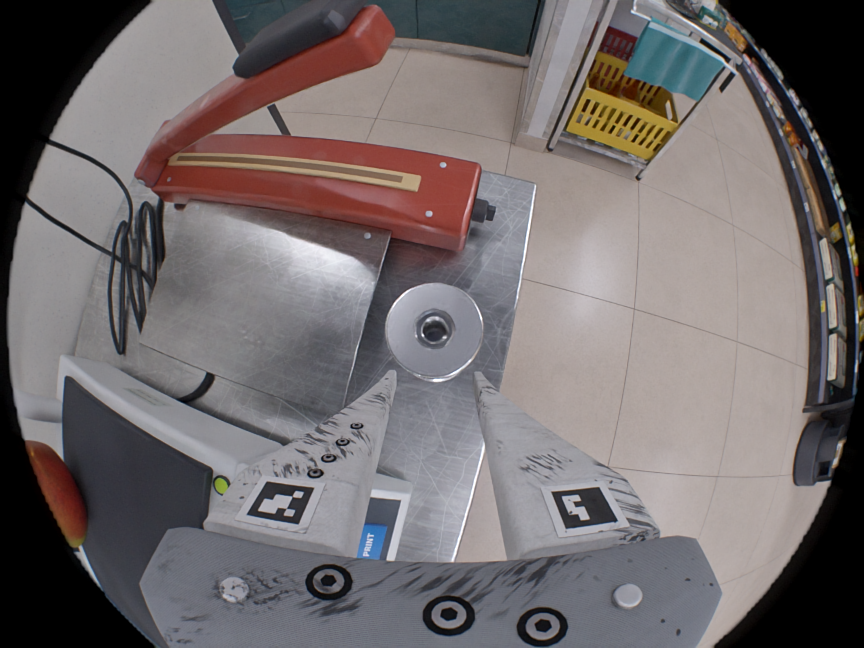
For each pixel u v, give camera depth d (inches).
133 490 7.22
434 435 11.91
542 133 49.78
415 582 1.99
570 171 53.46
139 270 12.65
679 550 1.98
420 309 8.34
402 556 11.05
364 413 4.89
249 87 6.89
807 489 40.42
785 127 49.41
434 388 12.21
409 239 12.58
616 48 48.24
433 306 8.35
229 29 16.74
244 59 5.74
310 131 55.27
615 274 50.04
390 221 11.56
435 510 11.39
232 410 12.03
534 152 54.11
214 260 11.97
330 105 56.44
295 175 11.85
